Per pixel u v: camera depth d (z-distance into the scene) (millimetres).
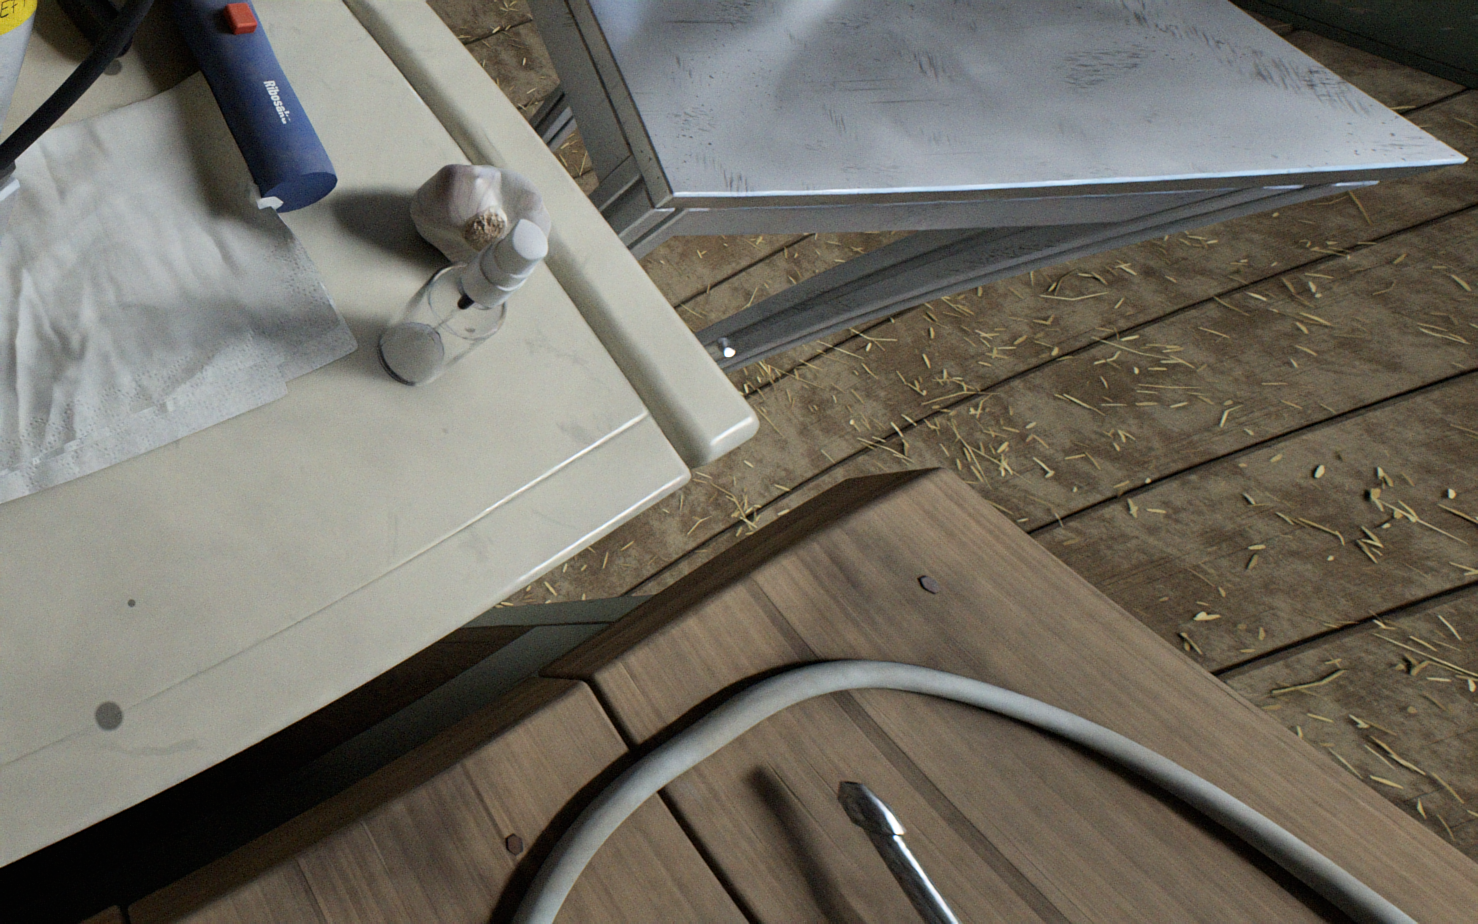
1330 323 1263
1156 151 397
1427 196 1358
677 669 266
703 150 404
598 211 457
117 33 158
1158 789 253
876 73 426
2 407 362
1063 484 1153
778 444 1184
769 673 265
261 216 389
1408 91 1449
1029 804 250
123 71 452
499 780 253
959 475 1159
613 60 434
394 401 366
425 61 460
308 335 379
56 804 296
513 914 236
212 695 313
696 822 246
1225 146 397
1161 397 1212
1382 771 1014
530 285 390
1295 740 260
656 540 1126
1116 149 398
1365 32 1483
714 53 435
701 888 238
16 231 403
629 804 241
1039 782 252
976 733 258
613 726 260
